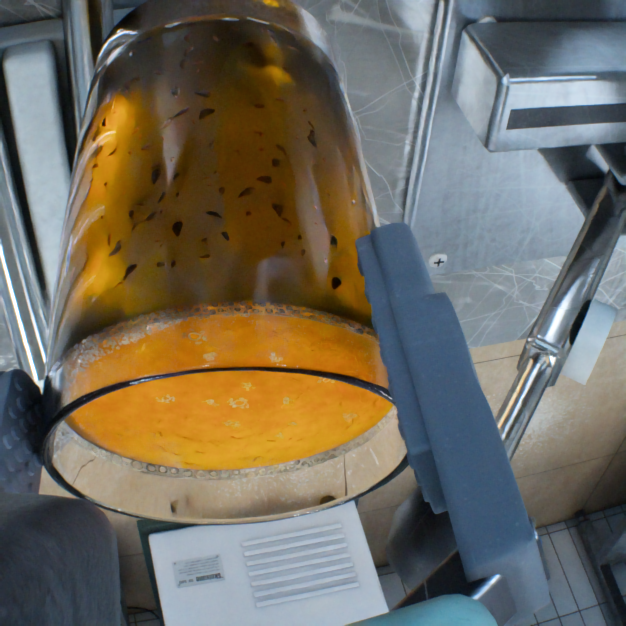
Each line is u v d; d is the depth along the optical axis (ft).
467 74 0.940
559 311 0.905
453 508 0.379
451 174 1.109
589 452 8.435
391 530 0.768
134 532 7.387
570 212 1.219
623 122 0.939
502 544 0.356
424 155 1.078
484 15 0.931
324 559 6.599
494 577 0.357
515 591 0.367
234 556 6.592
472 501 0.377
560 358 0.879
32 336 1.050
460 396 0.426
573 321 0.899
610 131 0.945
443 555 0.715
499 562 0.352
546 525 9.588
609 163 1.047
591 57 0.900
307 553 6.625
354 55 0.976
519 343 6.635
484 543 0.359
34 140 0.866
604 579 8.961
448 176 1.110
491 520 0.367
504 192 1.157
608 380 7.442
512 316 1.432
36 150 0.876
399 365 0.461
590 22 0.953
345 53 0.971
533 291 1.395
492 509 0.371
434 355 0.453
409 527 0.739
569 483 8.869
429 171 1.096
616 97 0.907
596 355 0.884
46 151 0.881
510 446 0.823
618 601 8.783
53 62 0.808
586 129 0.935
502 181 1.140
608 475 9.012
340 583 6.493
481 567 0.353
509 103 0.882
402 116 1.061
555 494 8.982
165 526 6.683
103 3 0.760
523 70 0.869
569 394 7.436
